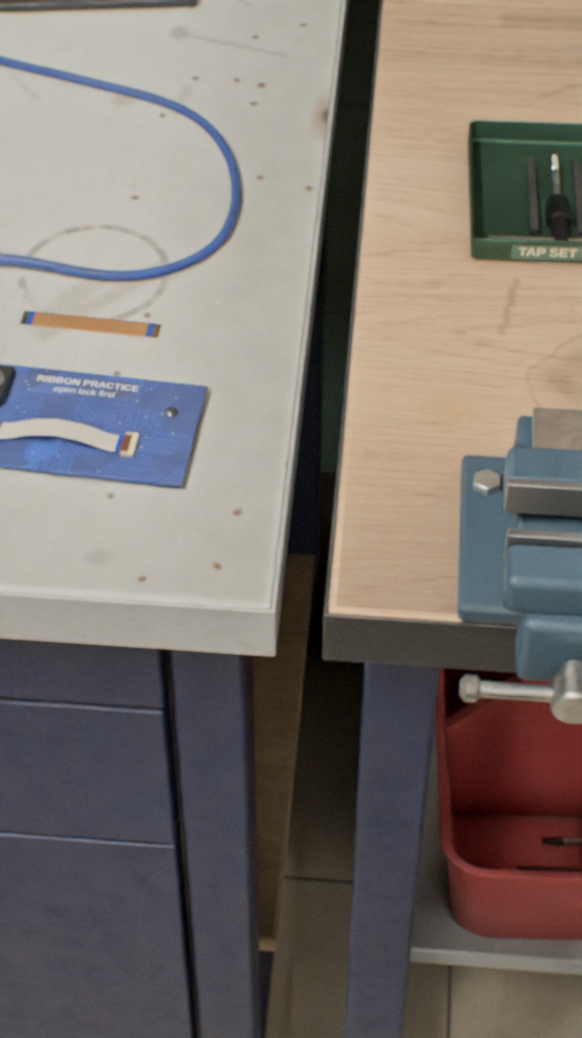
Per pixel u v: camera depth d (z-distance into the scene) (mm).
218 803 916
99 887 981
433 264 894
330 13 1045
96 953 1038
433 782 1451
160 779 897
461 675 1482
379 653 760
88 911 1002
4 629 769
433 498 788
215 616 750
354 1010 1071
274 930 1361
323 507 1659
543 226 912
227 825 930
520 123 951
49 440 805
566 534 683
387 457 805
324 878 1573
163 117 977
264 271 891
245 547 769
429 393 832
